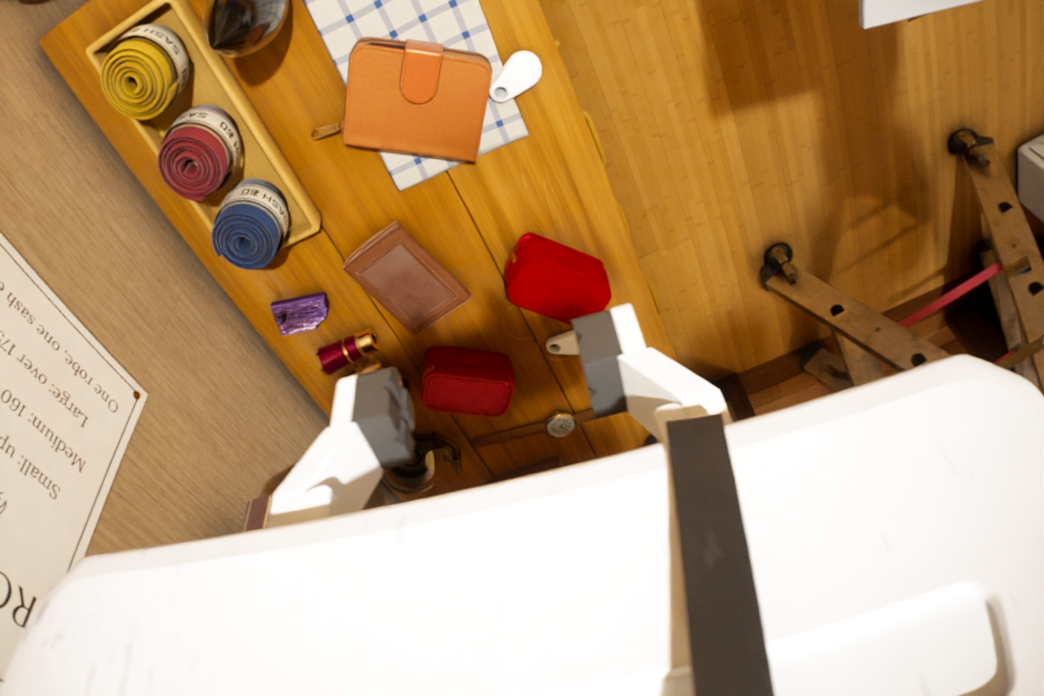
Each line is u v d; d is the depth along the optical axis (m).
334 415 0.155
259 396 0.705
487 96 0.557
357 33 0.548
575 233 0.667
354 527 0.117
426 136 0.575
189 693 0.099
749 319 1.927
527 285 0.645
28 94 0.522
